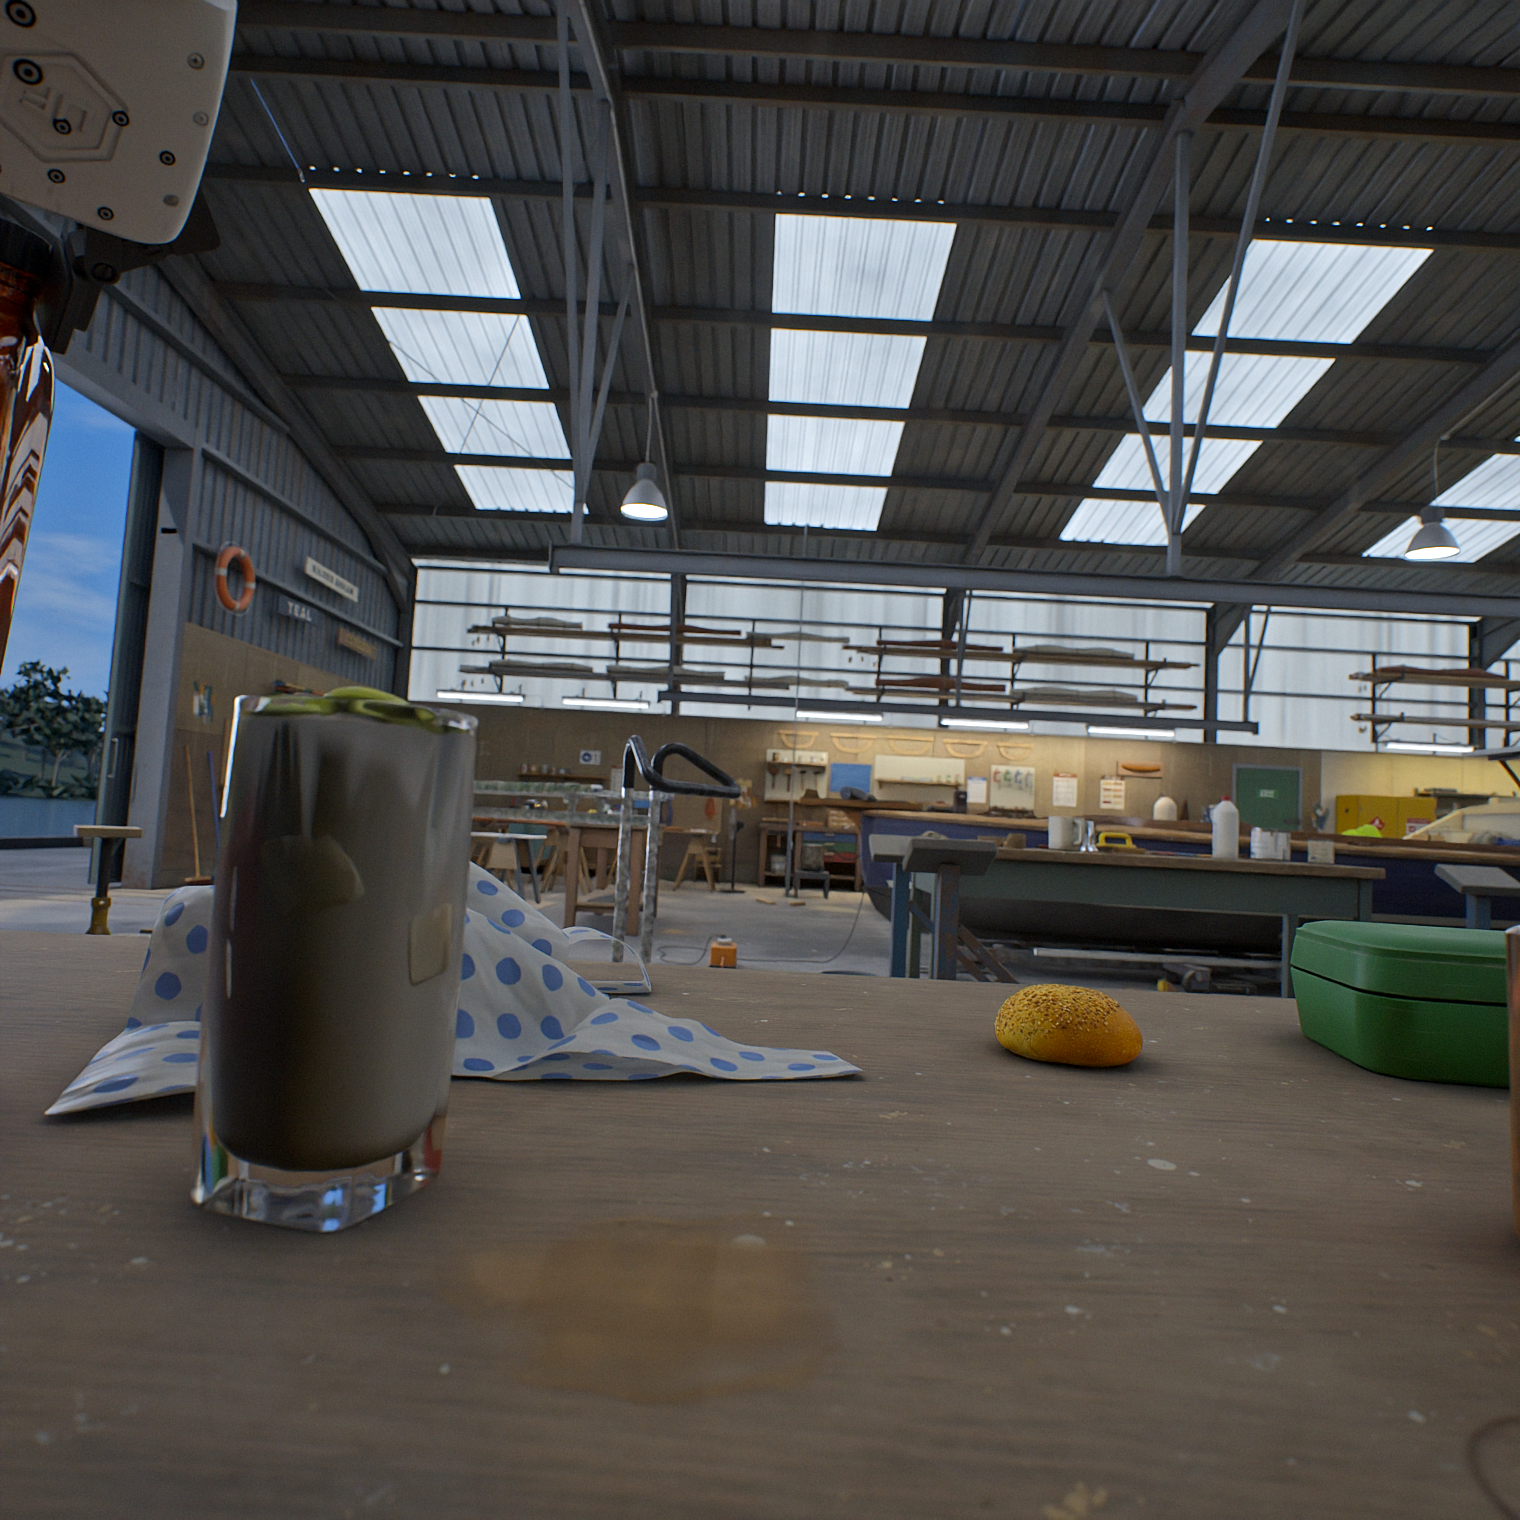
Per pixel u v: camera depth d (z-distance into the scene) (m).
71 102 0.344
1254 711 14.794
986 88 6.980
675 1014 0.589
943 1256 0.271
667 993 0.659
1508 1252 0.295
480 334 9.821
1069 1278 0.261
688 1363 0.211
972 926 6.316
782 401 10.607
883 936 8.055
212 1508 0.160
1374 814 13.901
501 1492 0.168
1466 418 9.607
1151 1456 0.187
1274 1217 0.313
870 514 12.879
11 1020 0.486
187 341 8.879
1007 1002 0.540
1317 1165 0.368
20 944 0.720
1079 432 10.897
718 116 7.302
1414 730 14.786
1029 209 7.952
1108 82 6.912
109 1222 0.264
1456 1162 0.380
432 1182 0.305
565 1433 0.185
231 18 0.351
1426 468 11.221
